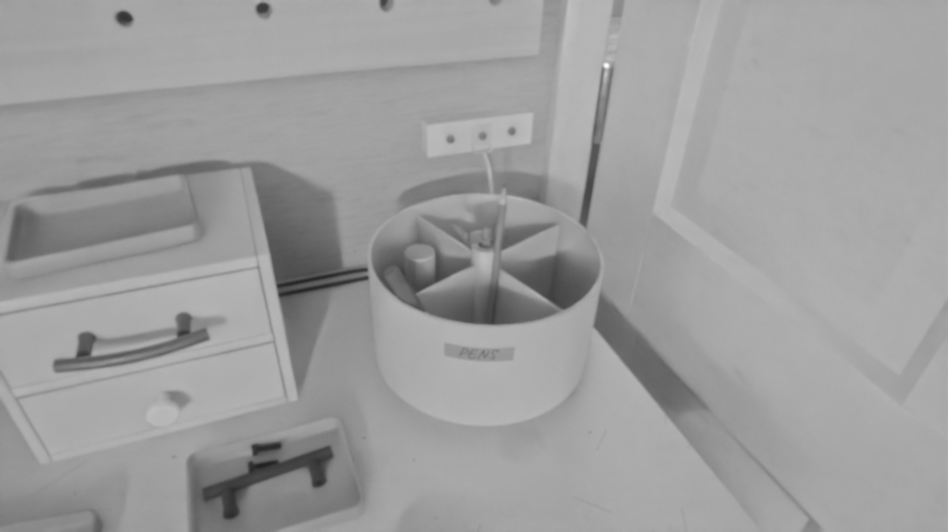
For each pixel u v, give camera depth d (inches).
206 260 16.88
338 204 25.40
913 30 15.03
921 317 16.59
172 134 21.36
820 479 20.58
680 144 23.83
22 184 20.39
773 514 23.26
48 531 16.43
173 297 16.86
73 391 17.30
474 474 18.65
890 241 16.75
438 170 26.31
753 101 20.06
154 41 18.28
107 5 17.31
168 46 18.50
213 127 21.76
